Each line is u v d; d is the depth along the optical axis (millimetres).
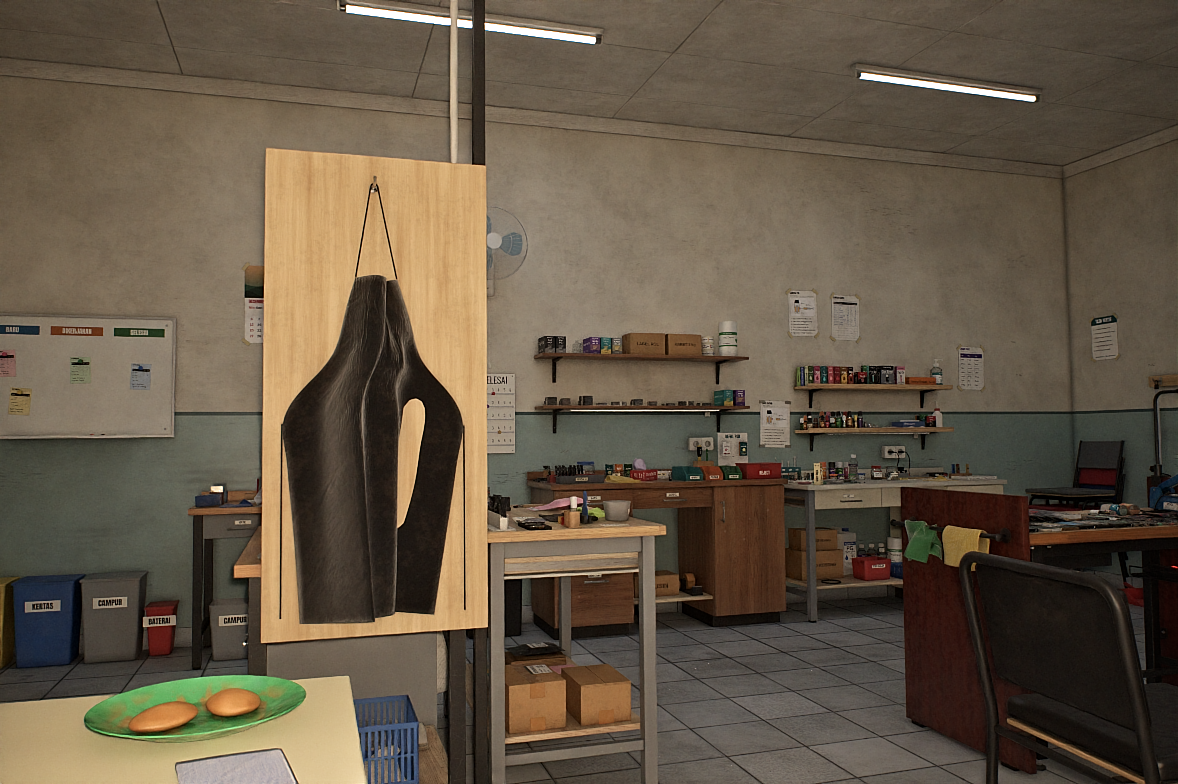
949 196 6166
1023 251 6333
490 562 2537
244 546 4691
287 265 2097
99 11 3961
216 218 4737
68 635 4214
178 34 4199
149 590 4544
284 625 2052
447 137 5134
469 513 2193
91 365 4508
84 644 4235
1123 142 5886
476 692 2187
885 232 5992
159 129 4676
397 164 2187
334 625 2085
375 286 2074
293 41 4291
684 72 4707
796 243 5782
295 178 2113
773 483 5025
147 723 933
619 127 5432
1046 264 6389
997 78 4812
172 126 4696
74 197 4538
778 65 4627
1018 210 6339
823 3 3962
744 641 4599
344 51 4409
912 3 3966
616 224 5416
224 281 4732
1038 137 5779
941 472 5882
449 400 2185
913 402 5985
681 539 5353
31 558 4393
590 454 5288
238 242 4763
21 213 4462
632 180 5463
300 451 2074
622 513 2820
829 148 5869
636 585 4887
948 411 6066
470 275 2226
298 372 2091
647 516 5374
